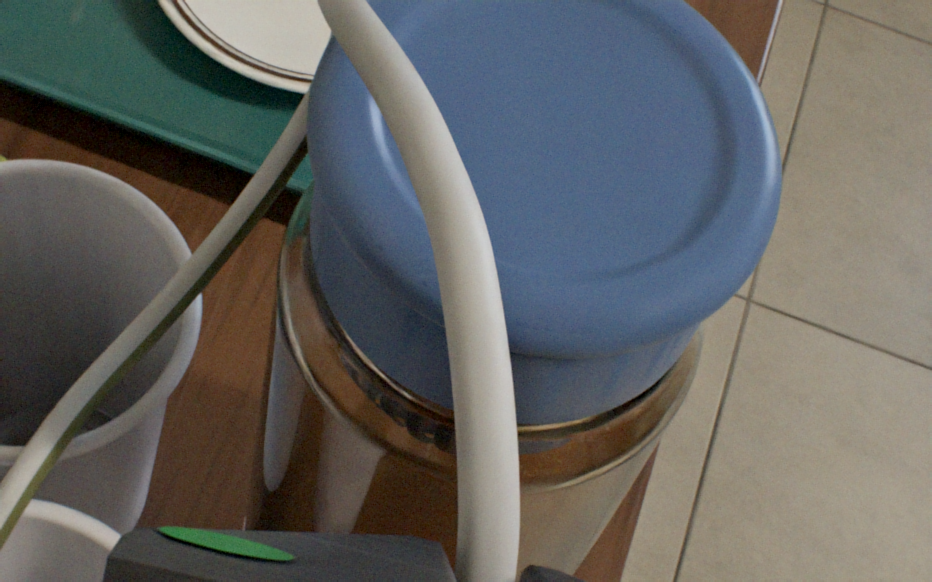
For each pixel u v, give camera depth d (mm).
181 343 306
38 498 320
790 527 1310
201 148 423
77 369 383
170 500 392
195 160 447
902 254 1480
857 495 1337
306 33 463
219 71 460
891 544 1317
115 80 452
